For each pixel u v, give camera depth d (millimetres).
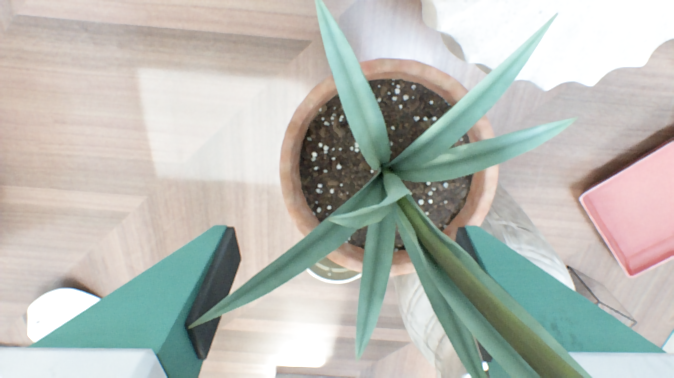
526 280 79
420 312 307
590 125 466
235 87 449
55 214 533
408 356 660
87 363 59
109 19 416
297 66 437
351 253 159
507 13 205
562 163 490
